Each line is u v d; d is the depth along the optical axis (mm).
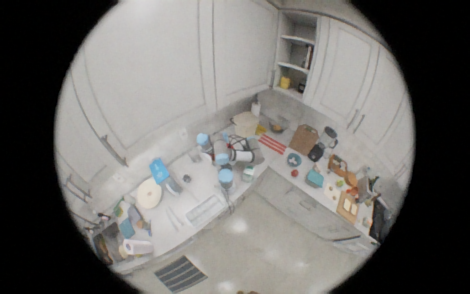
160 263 610
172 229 519
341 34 212
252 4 268
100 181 205
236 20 312
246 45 451
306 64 601
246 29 378
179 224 556
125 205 538
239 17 305
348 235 442
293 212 1085
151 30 154
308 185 769
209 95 487
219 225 1234
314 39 506
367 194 418
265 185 1212
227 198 727
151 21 129
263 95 1291
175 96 374
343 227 468
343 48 270
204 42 307
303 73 794
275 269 687
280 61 708
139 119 303
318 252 716
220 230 1181
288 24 483
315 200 677
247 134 1100
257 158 574
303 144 935
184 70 338
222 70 452
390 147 207
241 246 1013
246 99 1259
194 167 899
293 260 744
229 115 1195
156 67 255
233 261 841
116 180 498
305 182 792
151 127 358
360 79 292
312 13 235
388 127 207
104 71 116
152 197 651
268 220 1277
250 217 1325
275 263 766
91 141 153
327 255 599
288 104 1114
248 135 1125
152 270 442
